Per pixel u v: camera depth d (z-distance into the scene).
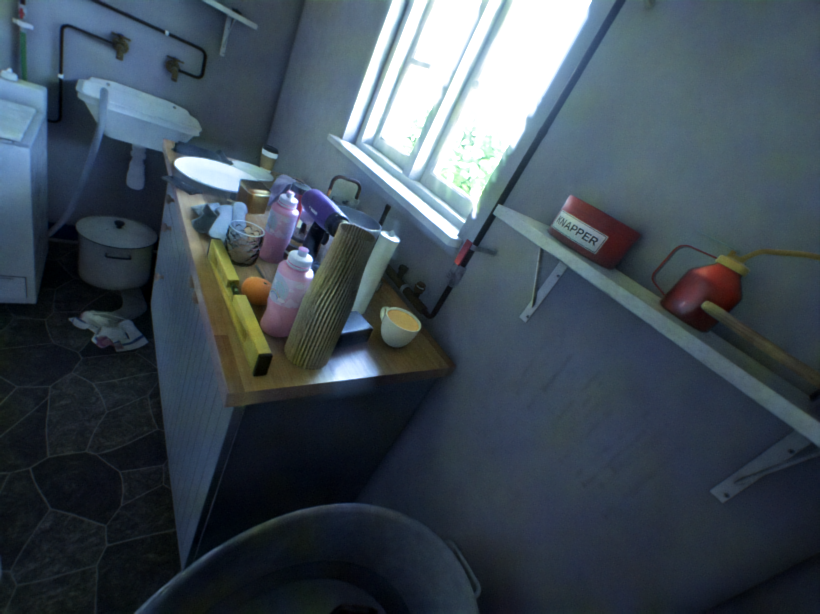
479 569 0.852
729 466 0.524
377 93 1.347
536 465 0.754
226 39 1.649
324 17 1.576
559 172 0.740
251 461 0.747
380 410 0.916
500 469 0.820
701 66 0.565
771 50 0.503
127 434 1.226
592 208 0.530
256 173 1.402
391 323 0.812
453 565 0.695
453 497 0.921
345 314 0.627
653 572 0.589
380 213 1.203
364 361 0.764
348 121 1.383
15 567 0.852
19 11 1.267
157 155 1.825
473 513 0.872
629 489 0.622
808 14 0.475
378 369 0.764
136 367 1.448
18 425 1.093
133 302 1.705
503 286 0.832
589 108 0.698
